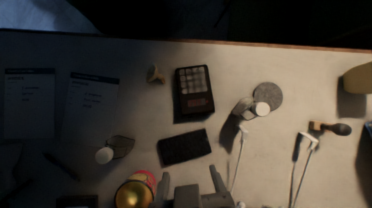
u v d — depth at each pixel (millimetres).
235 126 404
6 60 408
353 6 569
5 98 404
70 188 401
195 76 388
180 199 156
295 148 411
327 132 414
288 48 420
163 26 1231
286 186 408
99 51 411
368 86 348
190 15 1352
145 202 370
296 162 411
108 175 403
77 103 406
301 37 966
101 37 413
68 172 393
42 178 401
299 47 420
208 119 410
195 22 1351
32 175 401
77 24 1337
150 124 408
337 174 411
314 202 408
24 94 405
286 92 415
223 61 415
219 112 411
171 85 412
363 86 358
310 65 418
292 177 409
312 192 409
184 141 391
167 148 390
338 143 413
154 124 408
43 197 400
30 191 400
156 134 408
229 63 415
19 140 403
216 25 1321
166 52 414
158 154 406
